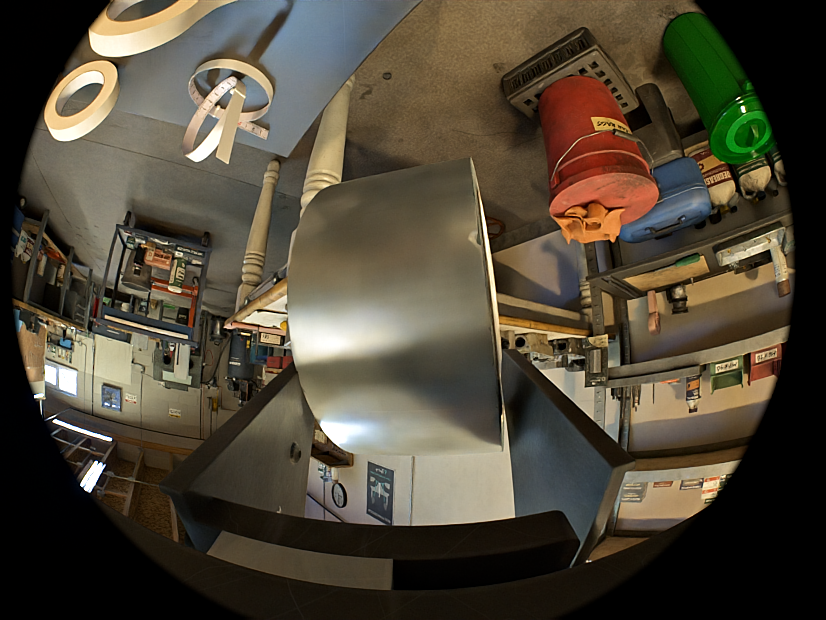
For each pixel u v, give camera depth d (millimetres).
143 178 1574
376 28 243
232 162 1516
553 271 1856
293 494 72
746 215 945
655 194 732
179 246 2140
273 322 1057
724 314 994
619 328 1418
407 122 1282
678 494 884
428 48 934
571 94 814
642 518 973
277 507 61
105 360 4603
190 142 290
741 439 726
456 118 1245
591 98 782
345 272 88
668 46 658
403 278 83
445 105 1182
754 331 838
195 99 292
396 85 1097
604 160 709
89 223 2108
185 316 5518
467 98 1138
